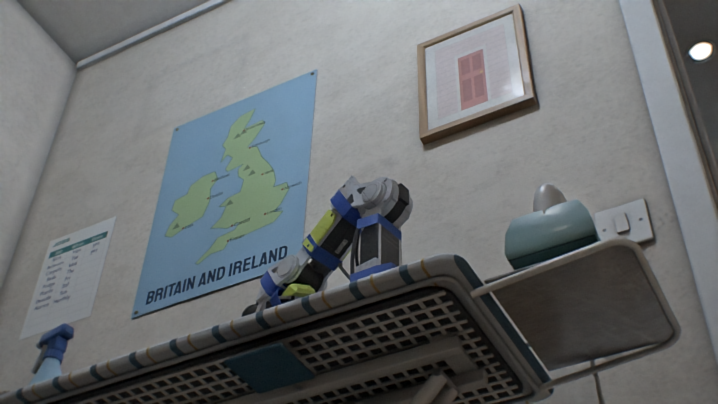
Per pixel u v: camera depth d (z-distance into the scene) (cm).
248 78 242.1
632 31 181.2
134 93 266.9
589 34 189.3
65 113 280.0
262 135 222.9
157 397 138.8
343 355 129.2
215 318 191.0
